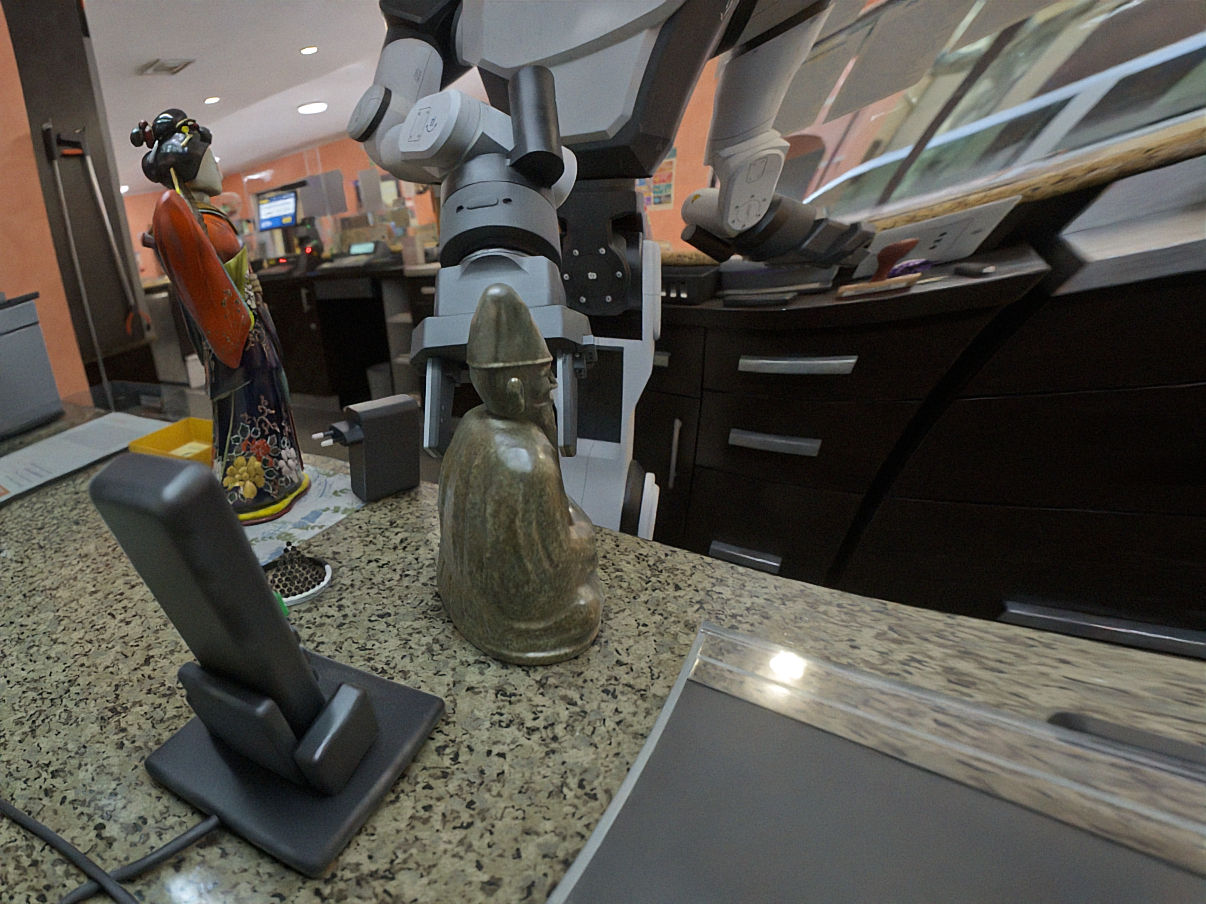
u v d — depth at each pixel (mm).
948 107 4193
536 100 309
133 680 349
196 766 260
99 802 263
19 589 483
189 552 170
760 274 992
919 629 242
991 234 876
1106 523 756
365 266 2847
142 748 295
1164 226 742
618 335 1137
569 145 548
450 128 342
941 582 849
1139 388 708
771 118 658
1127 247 690
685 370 1035
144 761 270
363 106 550
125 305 1951
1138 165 823
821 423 864
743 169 669
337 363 3442
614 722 239
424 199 5338
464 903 181
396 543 439
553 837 196
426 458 2638
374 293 2876
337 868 210
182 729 285
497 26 513
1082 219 846
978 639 235
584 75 495
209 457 624
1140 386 712
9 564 533
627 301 633
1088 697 211
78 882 219
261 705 209
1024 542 790
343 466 596
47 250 1721
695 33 456
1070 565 782
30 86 1496
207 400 4418
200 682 228
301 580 387
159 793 264
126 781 274
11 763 294
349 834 215
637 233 602
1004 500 782
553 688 272
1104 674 220
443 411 356
